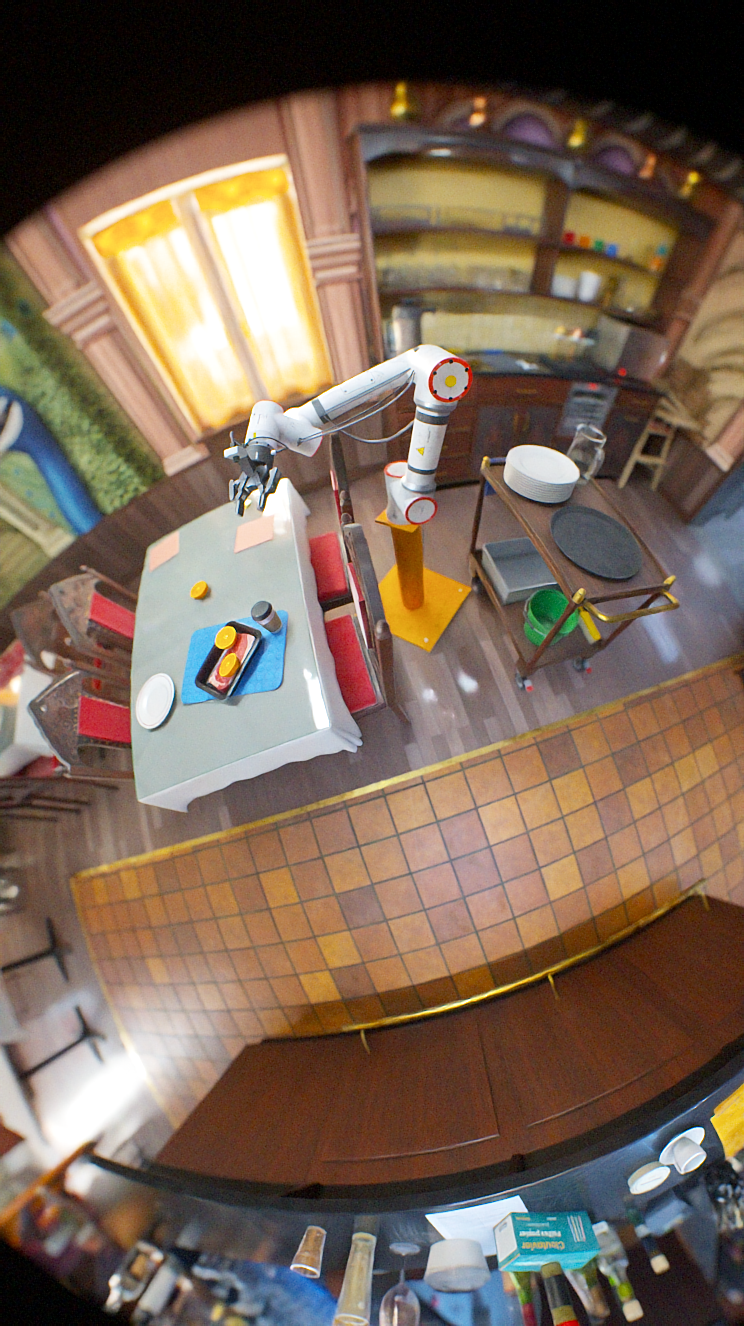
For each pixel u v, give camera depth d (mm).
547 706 1552
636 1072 525
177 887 1331
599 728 1533
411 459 684
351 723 910
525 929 1336
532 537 853
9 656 812
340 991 1256
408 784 1472
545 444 1536
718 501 1579
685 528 1899
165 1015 1140
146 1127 848
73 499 932
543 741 1519
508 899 1369
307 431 510
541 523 864
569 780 1481
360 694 1064
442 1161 424
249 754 746
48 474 705
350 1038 1100
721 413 1060
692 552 1839
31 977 1045
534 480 791
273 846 1401
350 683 1072
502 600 1360
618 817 1443
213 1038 1136
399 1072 826
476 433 1395
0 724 722
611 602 1692
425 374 433
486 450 1535
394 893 1370
